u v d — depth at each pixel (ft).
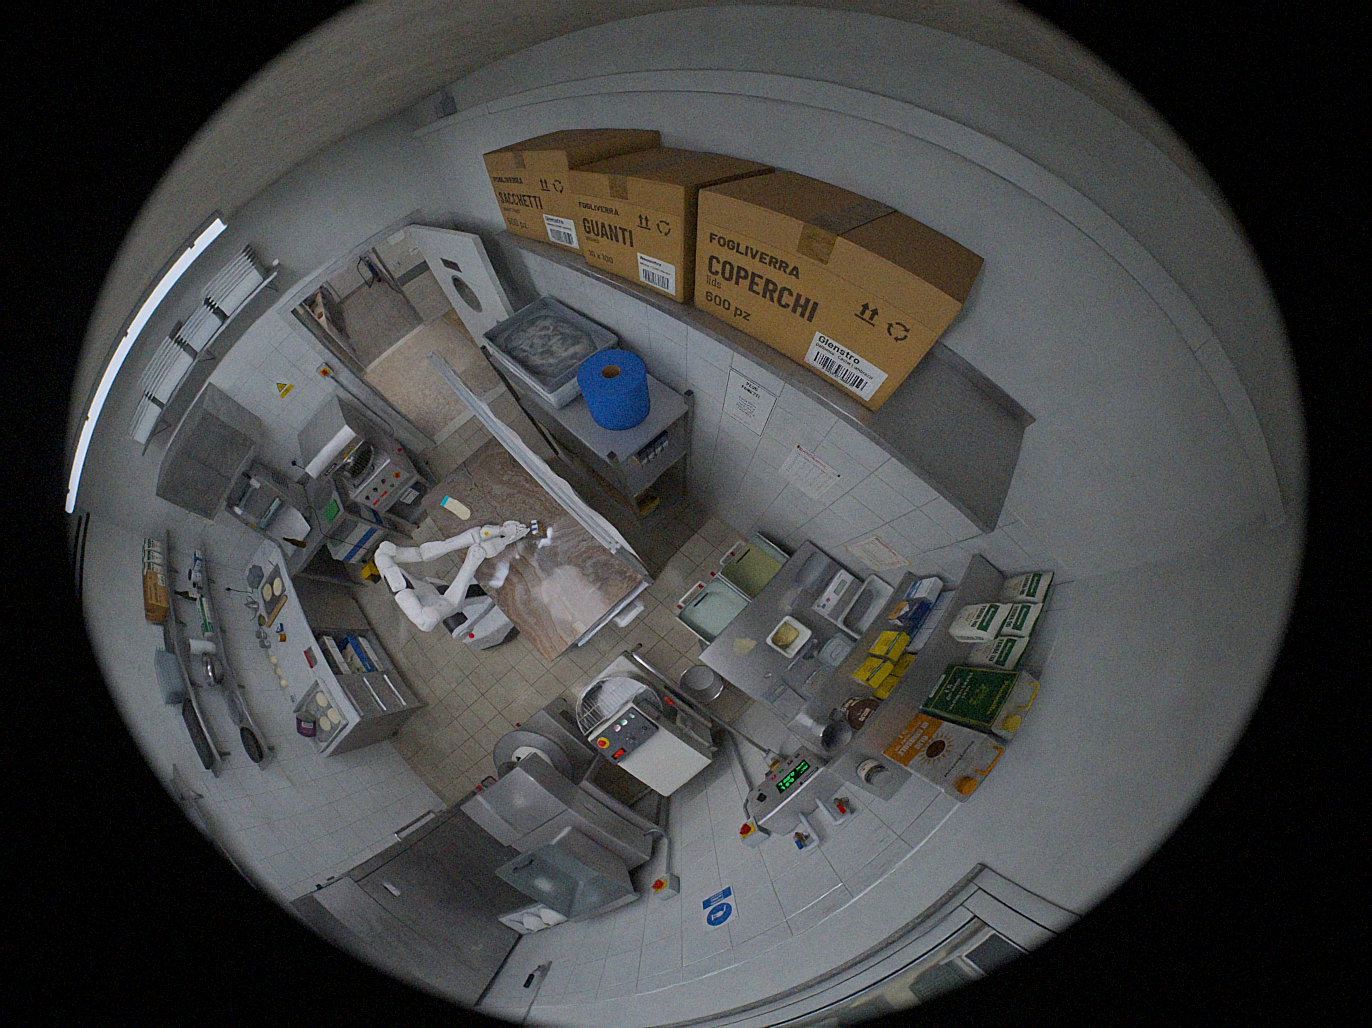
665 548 8.748
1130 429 1.068
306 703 3.828
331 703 3.875
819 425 3.556
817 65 0.777
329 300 12.086
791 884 1.500
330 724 3.732
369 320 13.162
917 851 1.133
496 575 6.090
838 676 3.648
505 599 5.910
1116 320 0.819
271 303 3.141
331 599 6.258
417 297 11.107
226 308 1.996
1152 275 0.431
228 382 3.068
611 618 7.361
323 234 3.176
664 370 4.931
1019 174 0.659
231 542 4.369
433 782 5.549
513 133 2.347
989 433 1.742
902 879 0.933
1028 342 1.398
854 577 5.619
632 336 4.751
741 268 1.574
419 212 4.500
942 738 1.754
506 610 5.825
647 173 1.400
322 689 3.956
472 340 11.876
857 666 3.691
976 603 2.699
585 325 5.011
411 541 8.569
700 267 1.741
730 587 6.211
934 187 1.116
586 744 5.632
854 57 0.624
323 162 1.961
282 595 4.859
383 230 4.189
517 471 6.992
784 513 5.895
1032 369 1.490
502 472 6.978
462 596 5.073
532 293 5.817
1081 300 0.941
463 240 3.963
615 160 1.585
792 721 3.426
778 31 0.622
